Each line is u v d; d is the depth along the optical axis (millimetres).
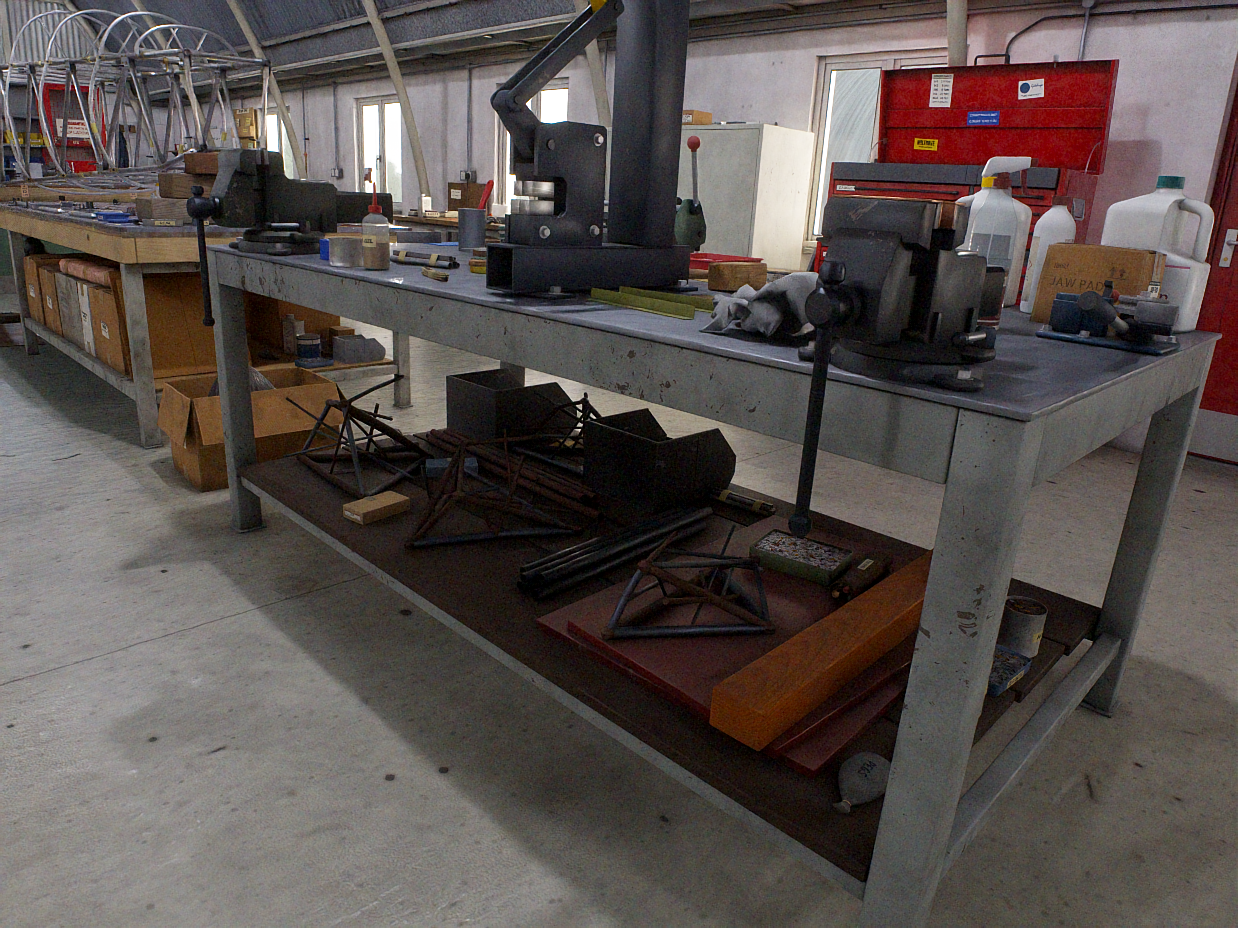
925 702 936
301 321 3910
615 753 1579
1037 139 3583
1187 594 2393
